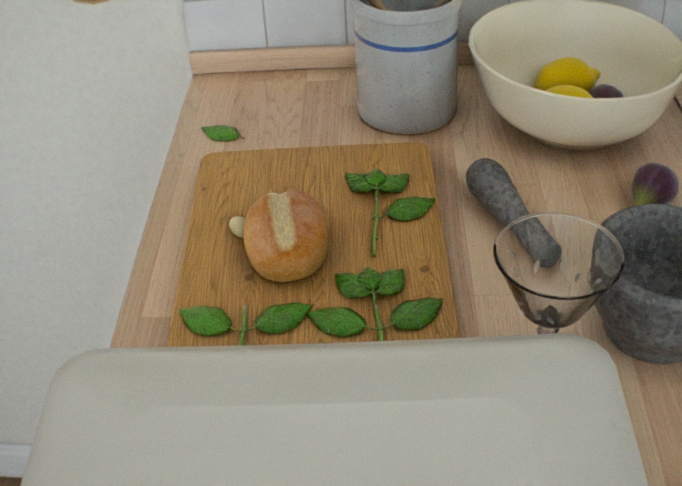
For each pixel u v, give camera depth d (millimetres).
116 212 1261
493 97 903
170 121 1162
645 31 968
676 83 847
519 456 454
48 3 1046
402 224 819
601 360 522
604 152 937
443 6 883
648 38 966
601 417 479
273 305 733
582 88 961
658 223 724
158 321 757
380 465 454
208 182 881
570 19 1011
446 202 876
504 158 932
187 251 798
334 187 867
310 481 447
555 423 472
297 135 979
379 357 519
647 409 663
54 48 1087
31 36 1074
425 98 943
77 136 1175
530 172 911
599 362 519
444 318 722
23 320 1405
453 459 455
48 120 1157
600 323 738
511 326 740
